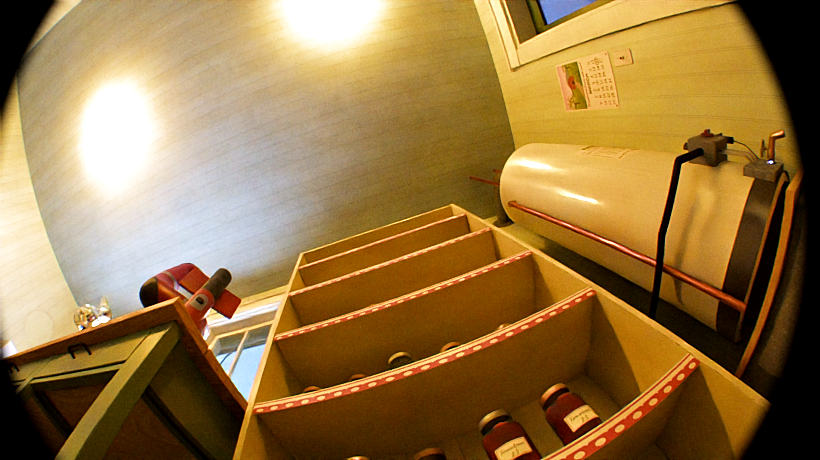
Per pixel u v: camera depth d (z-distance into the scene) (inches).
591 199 33.94
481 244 47.81
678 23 22.76
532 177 47.91
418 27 71.98
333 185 80.58
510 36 63.27
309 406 23.01
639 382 19.29
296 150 76.33
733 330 14.73
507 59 68.84
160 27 57.50
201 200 74.84
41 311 53.44
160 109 65.14
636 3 27.33
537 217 47.87
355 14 68.31
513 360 25.28
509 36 63.85
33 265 54.12
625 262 29.51
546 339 25.37
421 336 36.69
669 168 23.61
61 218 64.19
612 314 22.54
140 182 69.30
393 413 24.67
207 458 19.48
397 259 46.29
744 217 13.71
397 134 79.67
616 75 39.65
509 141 85.26
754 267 12.43
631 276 29.80
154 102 64.07
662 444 15.53
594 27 38.28
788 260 8.52
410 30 71.94
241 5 61.52
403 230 65.75
